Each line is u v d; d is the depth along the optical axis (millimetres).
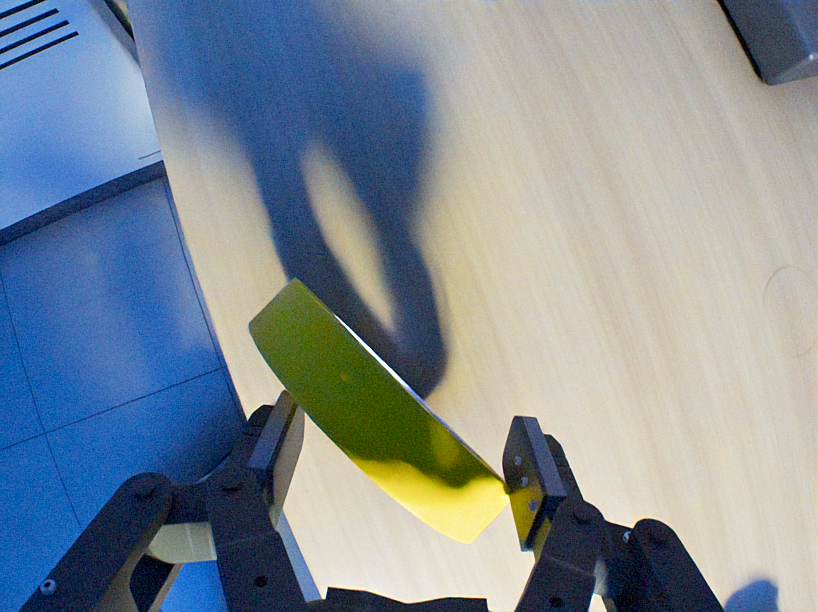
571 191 248
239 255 224
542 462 119
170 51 228
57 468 855
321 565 216
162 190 933
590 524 98
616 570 96
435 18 247
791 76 253
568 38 257
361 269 231
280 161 230
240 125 229
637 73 261
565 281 243
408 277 233
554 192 247
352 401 114
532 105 250
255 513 90
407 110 240
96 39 424
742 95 271
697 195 259
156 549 90
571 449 236
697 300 253
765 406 254
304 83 235
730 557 243
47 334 877
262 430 122
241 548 76
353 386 115
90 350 887
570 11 259
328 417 114
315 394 116
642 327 247
